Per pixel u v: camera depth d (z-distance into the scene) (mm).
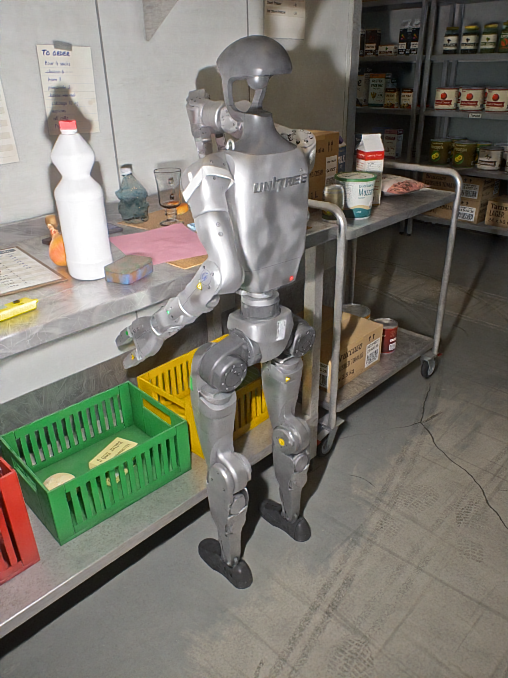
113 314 1076
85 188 1081
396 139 4319
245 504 1429
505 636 1350
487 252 4009
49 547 1323
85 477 1308
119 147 1587
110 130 1551
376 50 4206
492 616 1399
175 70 1641
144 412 1658
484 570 1525
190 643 1350
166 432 1449
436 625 1380
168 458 1594
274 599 1456
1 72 1307
